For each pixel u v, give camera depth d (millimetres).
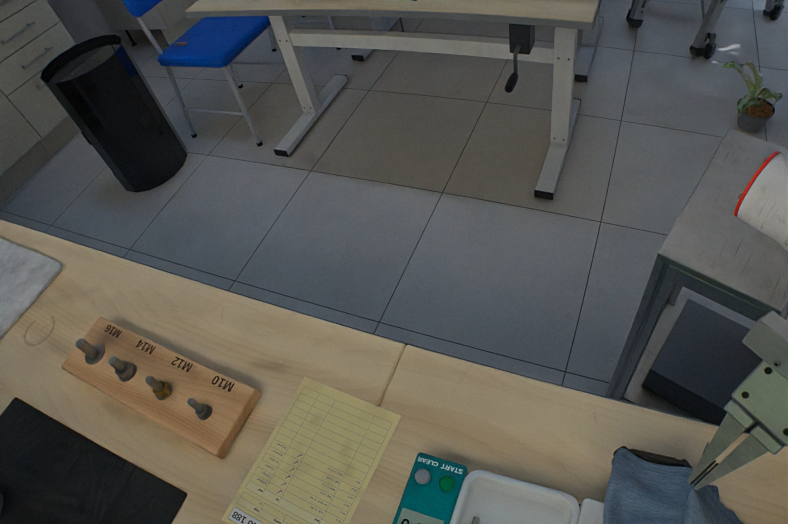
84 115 1917
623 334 1493
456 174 2015
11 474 650
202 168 2304
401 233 1868
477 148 2092
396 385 660
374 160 2140
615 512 480
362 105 2404
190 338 753
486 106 2260
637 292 1573
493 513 538
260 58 2881
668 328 1321
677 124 2021
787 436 376
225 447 624
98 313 813
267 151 2299
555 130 1922
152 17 3031
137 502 604
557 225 1785
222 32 2157
